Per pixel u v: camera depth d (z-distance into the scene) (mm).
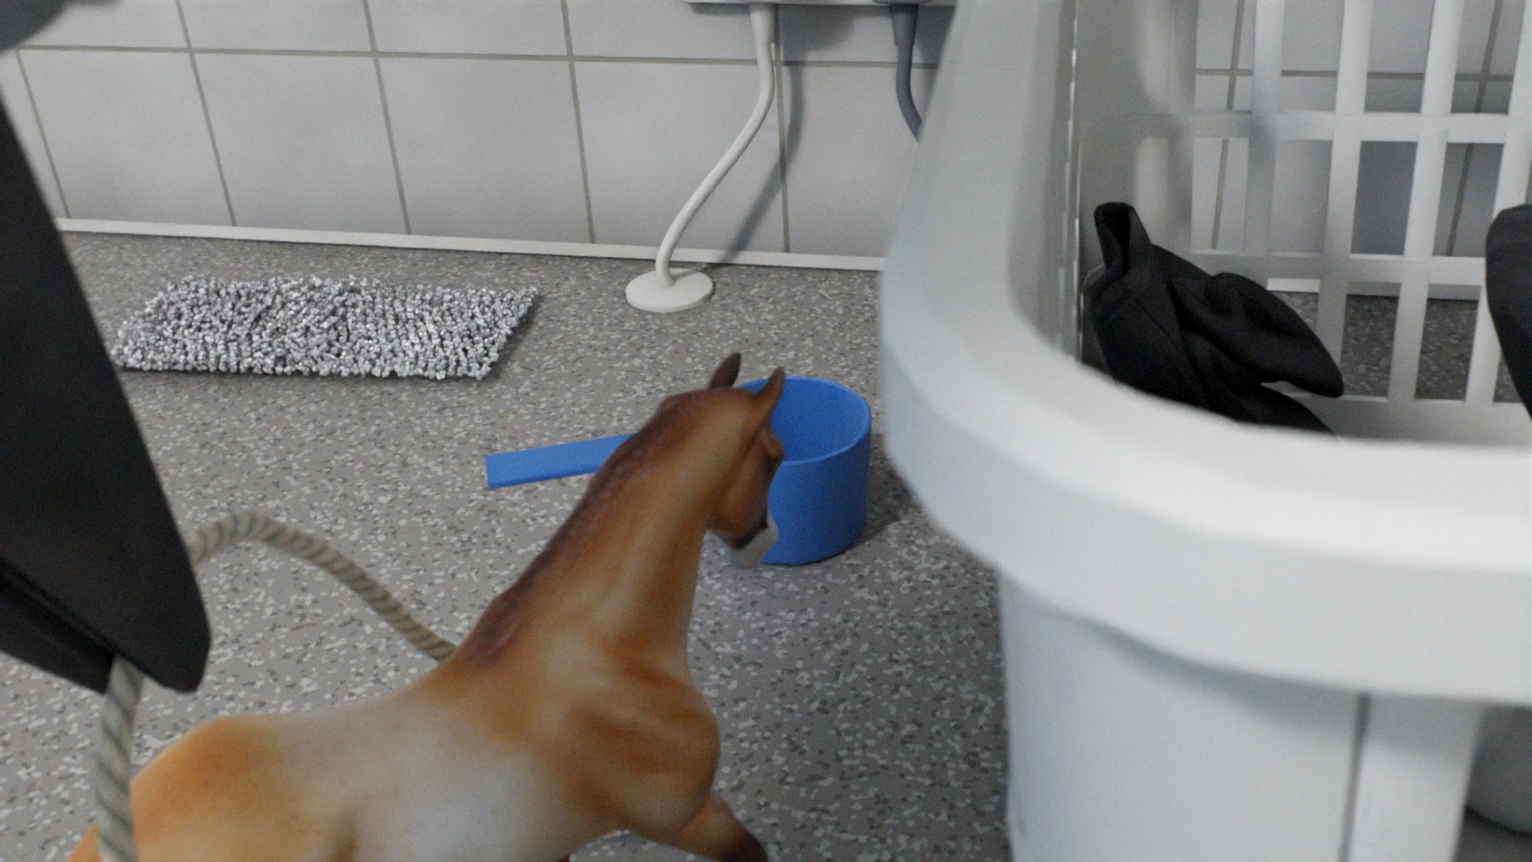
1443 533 99
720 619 510
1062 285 274
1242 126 476
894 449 131
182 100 772
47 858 432
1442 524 99
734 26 688
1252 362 460
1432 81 459
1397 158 654
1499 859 339
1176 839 135
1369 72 638
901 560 533
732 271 741
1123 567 108
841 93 694
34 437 158
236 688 492
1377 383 620
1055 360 119
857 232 728
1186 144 481
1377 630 102
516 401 642
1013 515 114
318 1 727
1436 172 471
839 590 520
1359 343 649
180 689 223
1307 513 101
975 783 439
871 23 674
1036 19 198
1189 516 103
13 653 210
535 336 693
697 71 703
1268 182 482
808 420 562
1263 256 493
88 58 771
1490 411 503
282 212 794
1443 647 101
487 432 622
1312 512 101
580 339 688
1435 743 119
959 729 458
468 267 761
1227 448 107
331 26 732
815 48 685
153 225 815
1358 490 102
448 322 693
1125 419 111
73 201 819
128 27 757
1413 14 623
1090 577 110
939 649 491
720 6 685
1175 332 434
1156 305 436
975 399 117
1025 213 155
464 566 543
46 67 779
